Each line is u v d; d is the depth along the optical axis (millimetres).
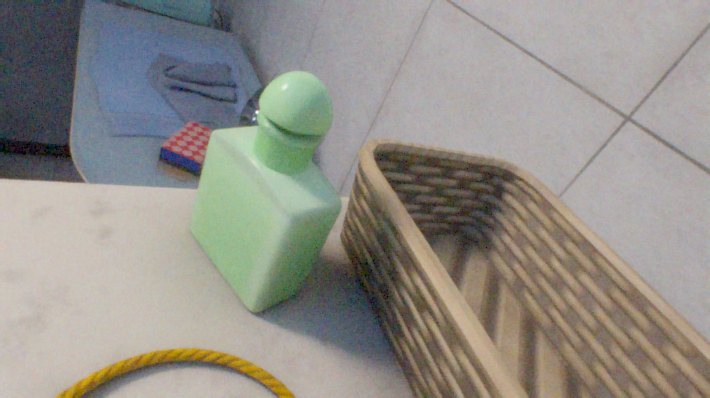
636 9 338
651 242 324
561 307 290
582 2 376
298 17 897
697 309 299
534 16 417
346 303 256
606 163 354
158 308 208
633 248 335
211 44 1087
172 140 663
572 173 379
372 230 243
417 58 565
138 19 1040
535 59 414
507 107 440
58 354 176
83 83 745
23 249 206
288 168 197
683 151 309
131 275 217
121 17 1013
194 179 656
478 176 325
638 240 332
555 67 396
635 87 337
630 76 341
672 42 317
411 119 571
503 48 447
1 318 178
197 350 193
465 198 333
